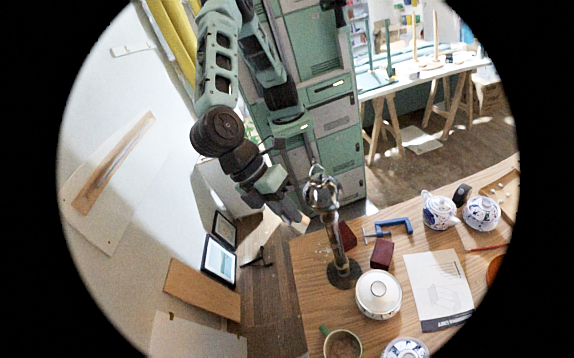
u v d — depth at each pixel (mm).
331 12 773
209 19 331
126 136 916
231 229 1778
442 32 4394
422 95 2130
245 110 4309
